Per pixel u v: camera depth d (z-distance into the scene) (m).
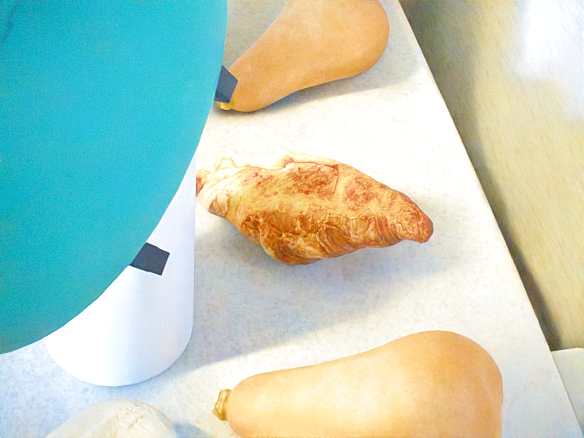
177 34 0.083
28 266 0.078
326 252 0.374
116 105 0.077
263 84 0.460
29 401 0.340
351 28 0.463
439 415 0.289
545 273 0.530
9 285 0.078
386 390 0.300
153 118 0.083
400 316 0.394
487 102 0.604
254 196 0.385
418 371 0.299
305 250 0.375
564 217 0.501
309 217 0.369
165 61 0.082
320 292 0.398
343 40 0.465
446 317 0.397
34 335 0.091
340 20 0.461
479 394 0.294
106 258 0.088
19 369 0.350
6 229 0.072
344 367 0.318
